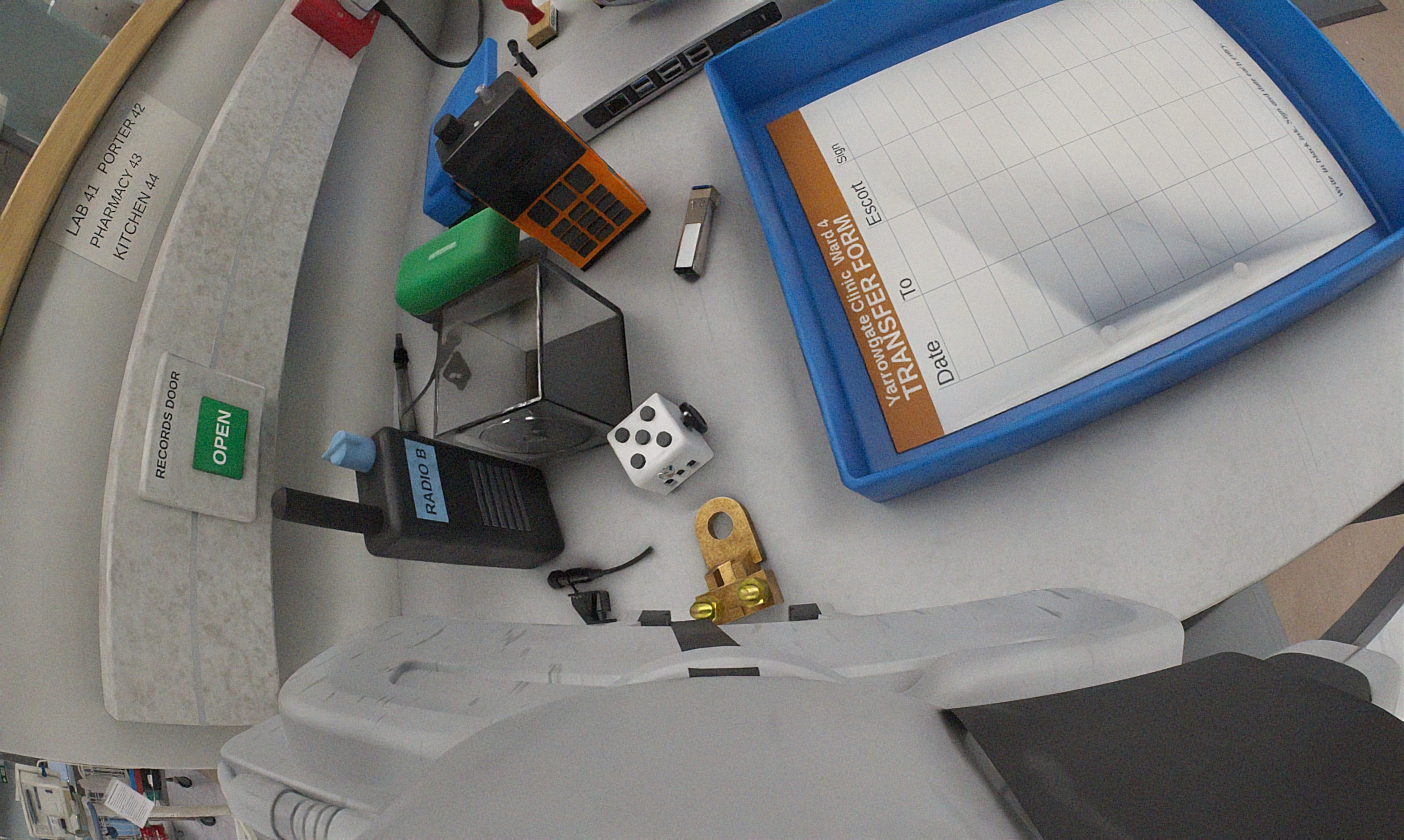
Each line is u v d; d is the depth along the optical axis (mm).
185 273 245
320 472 342
